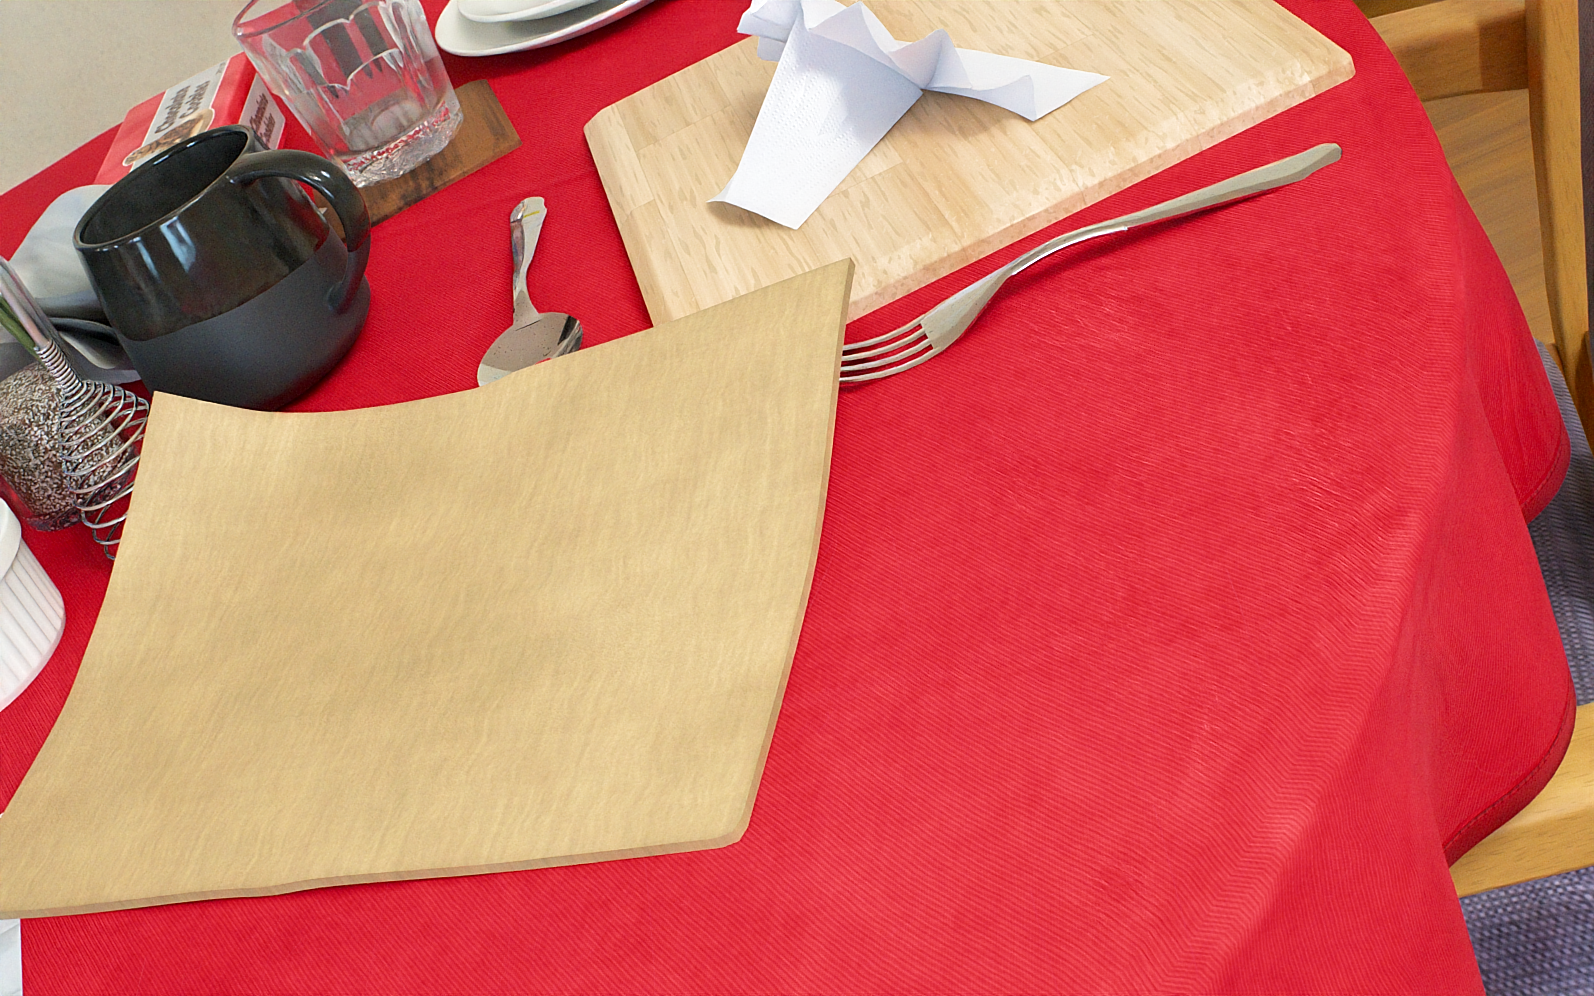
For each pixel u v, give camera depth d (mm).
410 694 567
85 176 1135
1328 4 683
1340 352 526
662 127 797
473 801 518
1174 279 586
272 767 567
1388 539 463
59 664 679
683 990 442
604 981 454
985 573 515
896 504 554
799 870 457
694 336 633
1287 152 616
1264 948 401
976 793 454
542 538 600
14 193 1175
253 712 595
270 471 689
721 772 489
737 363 608
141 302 723
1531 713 523
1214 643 460
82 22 2778
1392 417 496
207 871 539
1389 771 437
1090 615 486
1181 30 684
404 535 640
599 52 931
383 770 543
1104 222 607
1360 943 421
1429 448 483
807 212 683
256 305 730
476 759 532
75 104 2846
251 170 715
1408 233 556
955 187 658
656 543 574
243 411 702
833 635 520
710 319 635
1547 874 564
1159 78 662
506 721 540
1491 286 587
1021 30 735
